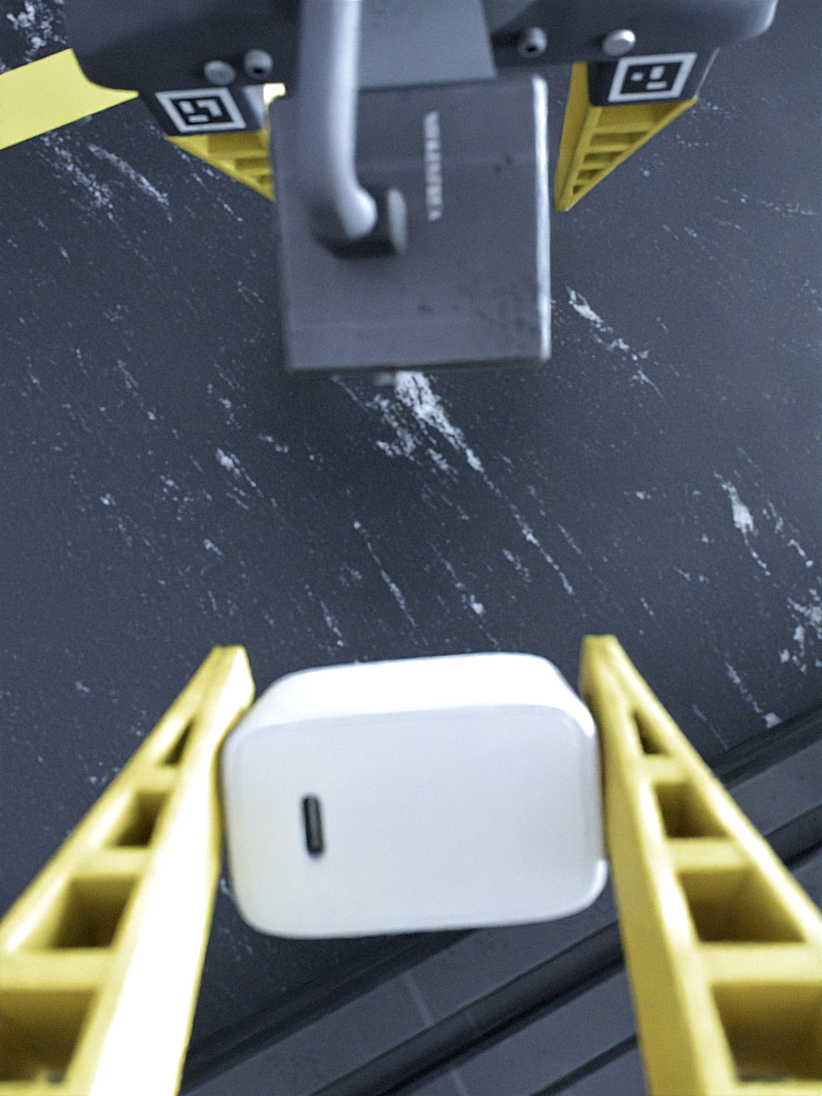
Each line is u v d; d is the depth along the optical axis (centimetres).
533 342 13.0
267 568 26.4
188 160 29.7
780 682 26.0
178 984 9.1
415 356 13.1
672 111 20.2
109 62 16.6
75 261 28.7
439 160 12.5
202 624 26.0
